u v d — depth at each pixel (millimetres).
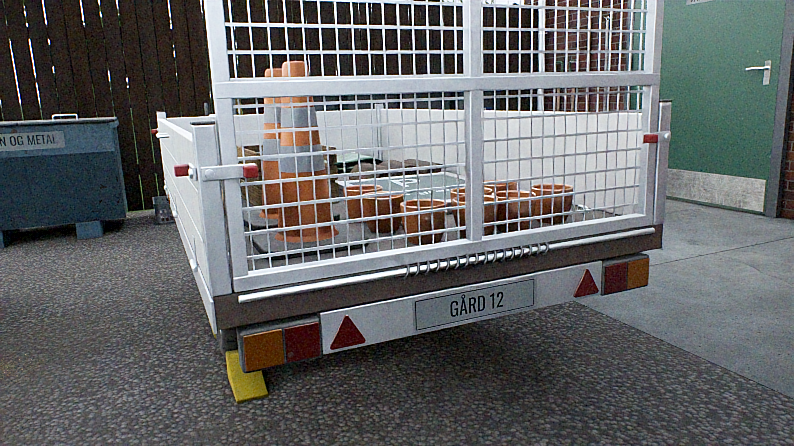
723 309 2464
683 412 1697
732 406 1720
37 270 3416
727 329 2262
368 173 1247
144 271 3320
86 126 3948
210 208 1098
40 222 4065
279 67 5234
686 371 1940
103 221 4502
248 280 1153
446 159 2667
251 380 1909
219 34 1053
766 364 1969
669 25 4704
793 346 2097
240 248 1136
